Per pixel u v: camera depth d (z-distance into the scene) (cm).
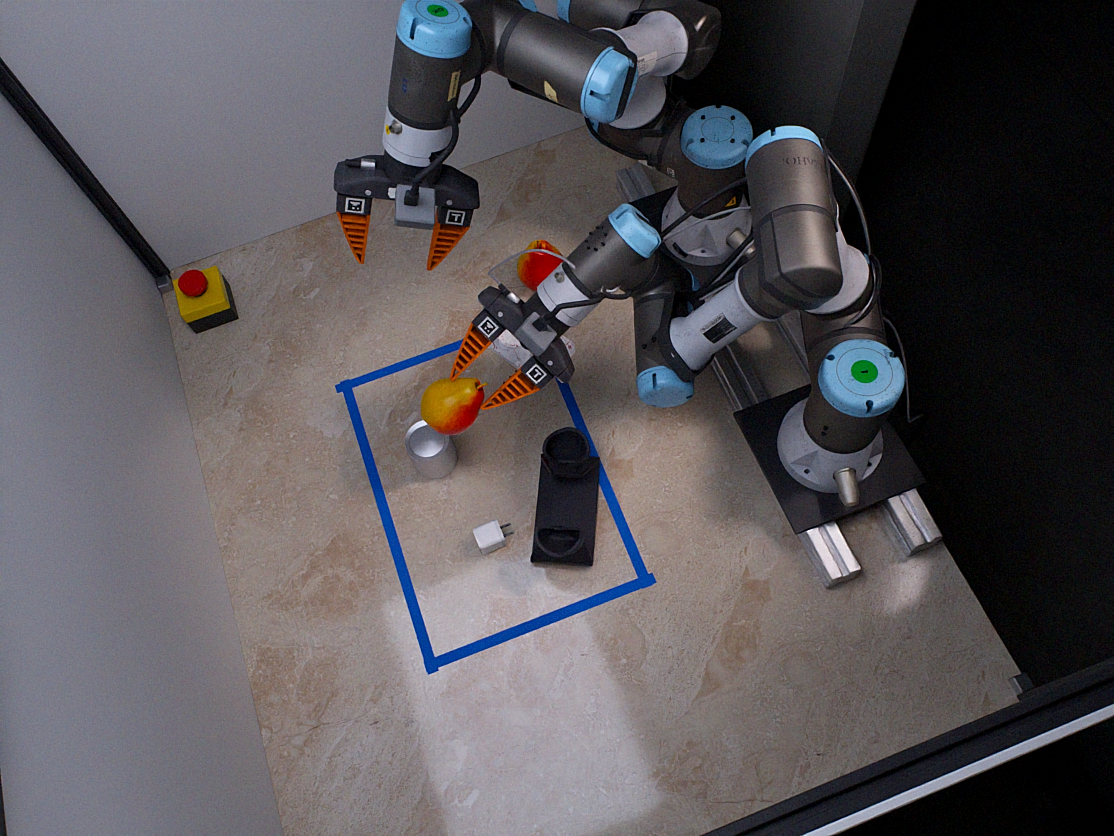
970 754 52.8
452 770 110.5
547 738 111.2
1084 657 187.8
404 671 115.9
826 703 110.3
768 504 121.3
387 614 119.1
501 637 116.7
